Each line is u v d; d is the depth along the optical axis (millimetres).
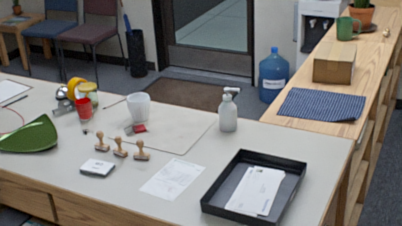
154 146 1830
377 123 2991
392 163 3286
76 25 4985
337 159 1689
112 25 4965
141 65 4781
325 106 2038
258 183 1581
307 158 1706
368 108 2006
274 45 4218
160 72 4934
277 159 1655
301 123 1927
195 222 1442
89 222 1667
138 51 4704
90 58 5319
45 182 1670
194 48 4798
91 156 1801
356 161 2191
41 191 1721
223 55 4677
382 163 3294
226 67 4724
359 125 1887
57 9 5050
